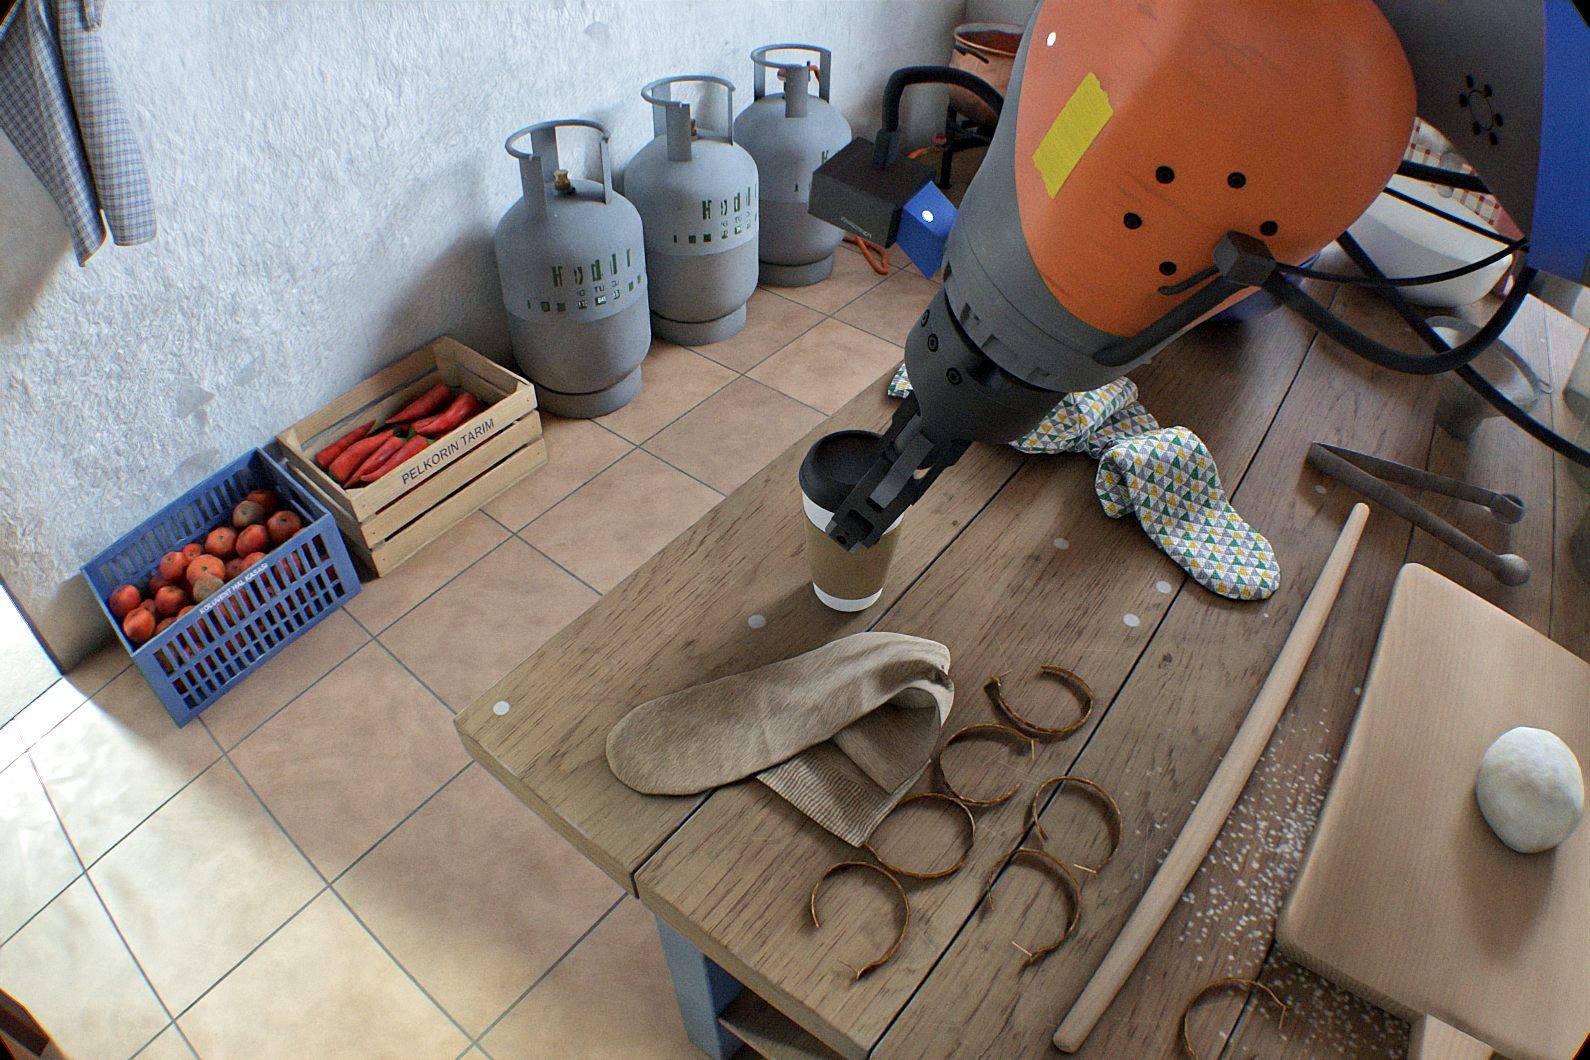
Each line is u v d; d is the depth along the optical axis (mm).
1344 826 461
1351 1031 389
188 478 1511
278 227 1453
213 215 1335
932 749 494
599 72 1882
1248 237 264
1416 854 445
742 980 451
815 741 510
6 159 966
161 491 1470
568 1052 1058
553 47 1751
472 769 1353
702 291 2049
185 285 1348
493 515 1751
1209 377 804
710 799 494
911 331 432
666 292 2055
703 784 498
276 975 1083
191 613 1297
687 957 816
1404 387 820
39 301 1121
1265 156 239
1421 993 383
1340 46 213
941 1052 397
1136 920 429
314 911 1161
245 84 1265
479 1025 1073
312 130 1416
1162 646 578
